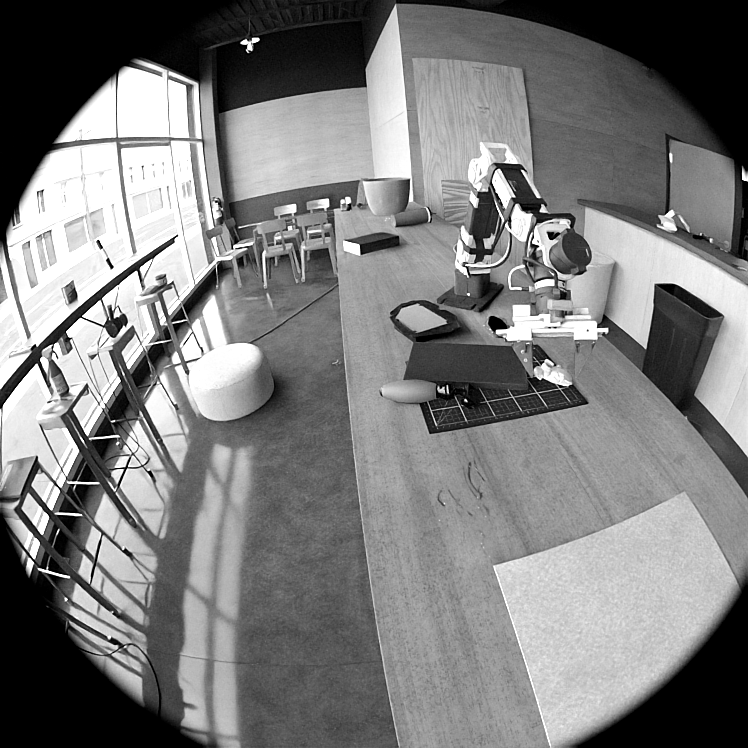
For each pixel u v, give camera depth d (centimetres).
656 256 235.6
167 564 144.1
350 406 67.4
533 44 214.7
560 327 59.4
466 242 91.1
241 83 415.0
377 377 74.4
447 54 223.9
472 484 50.8
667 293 188.4
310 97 455.2
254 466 202.2
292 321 358.0
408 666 30.0
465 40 214.8
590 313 308.0
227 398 228.2
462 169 282.1
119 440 223.1
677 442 50.9
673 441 51.3
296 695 96.6
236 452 212.1
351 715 90.1
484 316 93.8
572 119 263.6
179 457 209.0
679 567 32.2
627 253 273.6
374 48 329.5
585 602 32.7
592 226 316.4
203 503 179.0
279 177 525.8
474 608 35.3
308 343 317.5
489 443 57.2
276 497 183.2
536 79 239.2
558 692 24.0
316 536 162.9
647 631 26.7
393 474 53.6
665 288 203.7
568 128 269.5
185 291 448.3
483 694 26.1
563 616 32.0
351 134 503.8
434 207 297.1
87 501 172.1
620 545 38.0
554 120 264.9
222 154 482.4
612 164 291.4
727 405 178.5
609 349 77.4
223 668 102.8
